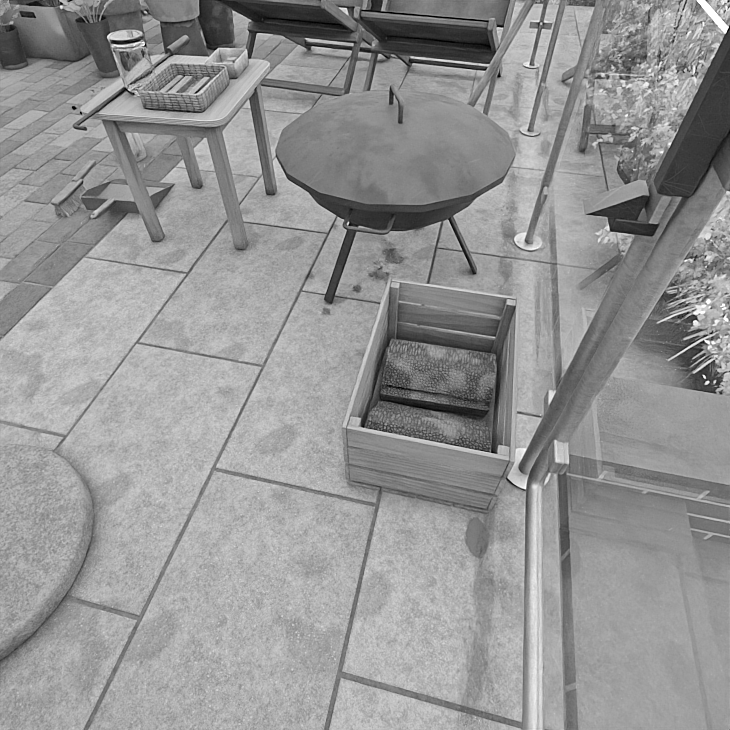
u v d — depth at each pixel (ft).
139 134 6.797
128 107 4.035
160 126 4.128
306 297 4.510
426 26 5.880
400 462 2.860
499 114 7.196
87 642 2.649
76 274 4.747
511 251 4.970
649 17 13.312
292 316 4.342
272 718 2.425
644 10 13.166
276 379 3.862
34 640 2.656
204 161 6.271
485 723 2.409
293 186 5.842
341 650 2.624
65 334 4.208
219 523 3.086
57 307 4.435
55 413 3.661
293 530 3.055
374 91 4.274
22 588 2.655
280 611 2.747
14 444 3.285
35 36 8.595
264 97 7.652
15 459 3.185
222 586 2.836
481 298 3.485
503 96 7.654
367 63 8.658
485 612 2.744
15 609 2.593
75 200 5.508
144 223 4.935
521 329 4.228
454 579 2.861
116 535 3.036
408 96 4.017
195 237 5.152
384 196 3.323
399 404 3.467
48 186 5.859
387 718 2.421
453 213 3.753
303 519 3.102
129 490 3.237
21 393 3.785
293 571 2.891
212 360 4.000
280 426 3.568
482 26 5.401
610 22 14.766
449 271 4.759
